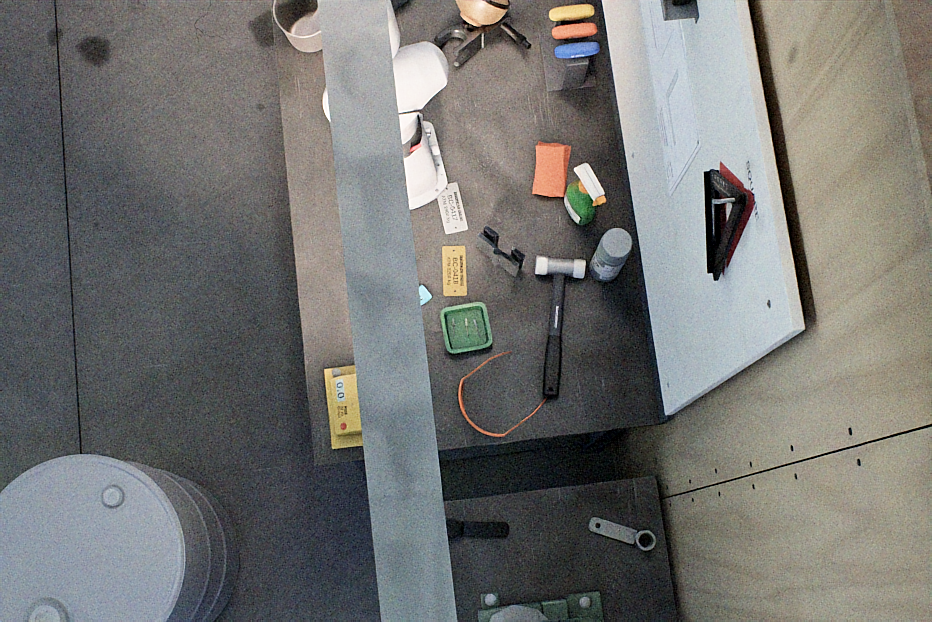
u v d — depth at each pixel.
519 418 2.573
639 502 2.662
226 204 3.606
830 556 1.569
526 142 2.695
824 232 1.450
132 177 3.617
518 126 2.702
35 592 2.668
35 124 3.644
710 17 1.712
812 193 1.477
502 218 2.659
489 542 2.639
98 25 3.710
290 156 2.678
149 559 2.686
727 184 1.660
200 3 3.730
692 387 2.114
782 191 1.591
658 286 2.314
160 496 2.712
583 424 2.573
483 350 2.601
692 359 2.088
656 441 2.739
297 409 3.489
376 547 1.110
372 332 1.149
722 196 1.759
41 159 3.623
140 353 3.513
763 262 1.589
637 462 3.040
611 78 2.681
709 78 1.756
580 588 2.623
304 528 3.423
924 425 1.218
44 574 2.676
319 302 2.615
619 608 2.617
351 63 1.202
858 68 1.283
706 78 1.773
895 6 1.154
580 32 2.568
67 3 3.722
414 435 1.131
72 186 3.608
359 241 1.167
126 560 2.685
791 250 1.519
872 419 1.362
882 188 1.256
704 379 2.013
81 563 2.682
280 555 3.407
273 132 3.653
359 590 3.392
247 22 3.721
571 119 2.707
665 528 2.749
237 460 3.457
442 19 2.749
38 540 2.690
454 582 2.621
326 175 2.671
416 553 1.110
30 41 3.696
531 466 3.469
